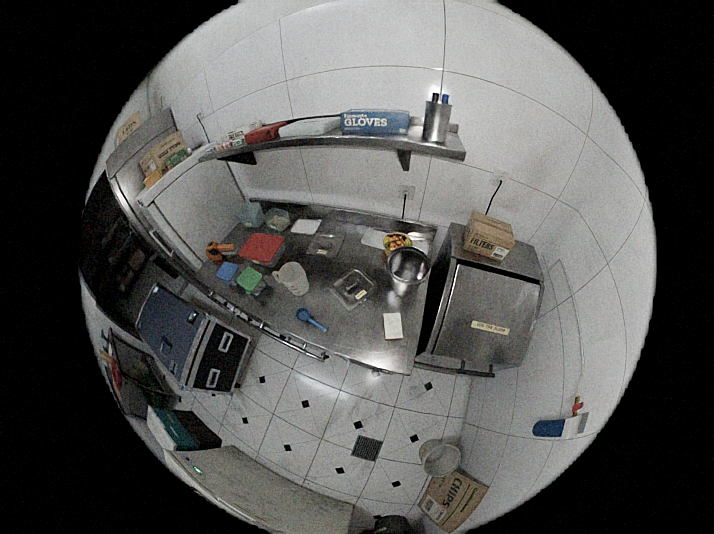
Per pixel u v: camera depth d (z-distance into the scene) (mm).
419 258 733
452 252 708
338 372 1279
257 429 911
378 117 426
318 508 380
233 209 1130
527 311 596
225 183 988
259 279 723
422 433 943
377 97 511
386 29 278
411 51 335
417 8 170
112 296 1411
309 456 822
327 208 1004
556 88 190
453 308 670
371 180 824
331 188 932
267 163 896
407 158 561
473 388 1073
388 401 1128
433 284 942
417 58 352
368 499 564
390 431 975
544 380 468
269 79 487
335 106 574
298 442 893
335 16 239
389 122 432
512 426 492
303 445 881
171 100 468
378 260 867
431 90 436
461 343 648
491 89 347
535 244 735
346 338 641
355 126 460
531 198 581
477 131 491
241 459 609
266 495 336
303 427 981
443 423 974
